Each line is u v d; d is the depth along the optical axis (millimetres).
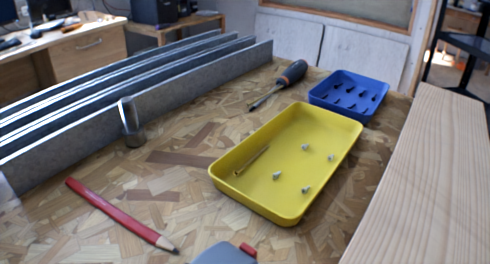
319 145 360
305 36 1826
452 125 327
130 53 2158
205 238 244
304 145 347
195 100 464
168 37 2414
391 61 1534
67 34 1128
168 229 250
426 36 1363
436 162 264
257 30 2039
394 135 384
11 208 252
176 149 353
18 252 209
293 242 241
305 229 253
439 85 2530
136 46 2179
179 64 470
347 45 1671
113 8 1879
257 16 2001
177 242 239
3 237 219
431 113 353
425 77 1858
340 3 1723
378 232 196
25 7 1341
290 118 407
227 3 2133
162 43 1703
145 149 352
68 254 216
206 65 465
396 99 482
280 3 1964
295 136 376
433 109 363
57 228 239
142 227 242
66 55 1170
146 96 386
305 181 305
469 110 365
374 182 305
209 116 422
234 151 319
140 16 1802
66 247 222
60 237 230
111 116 349
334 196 288
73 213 257
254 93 487
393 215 209
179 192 291
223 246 175
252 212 271
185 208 273
